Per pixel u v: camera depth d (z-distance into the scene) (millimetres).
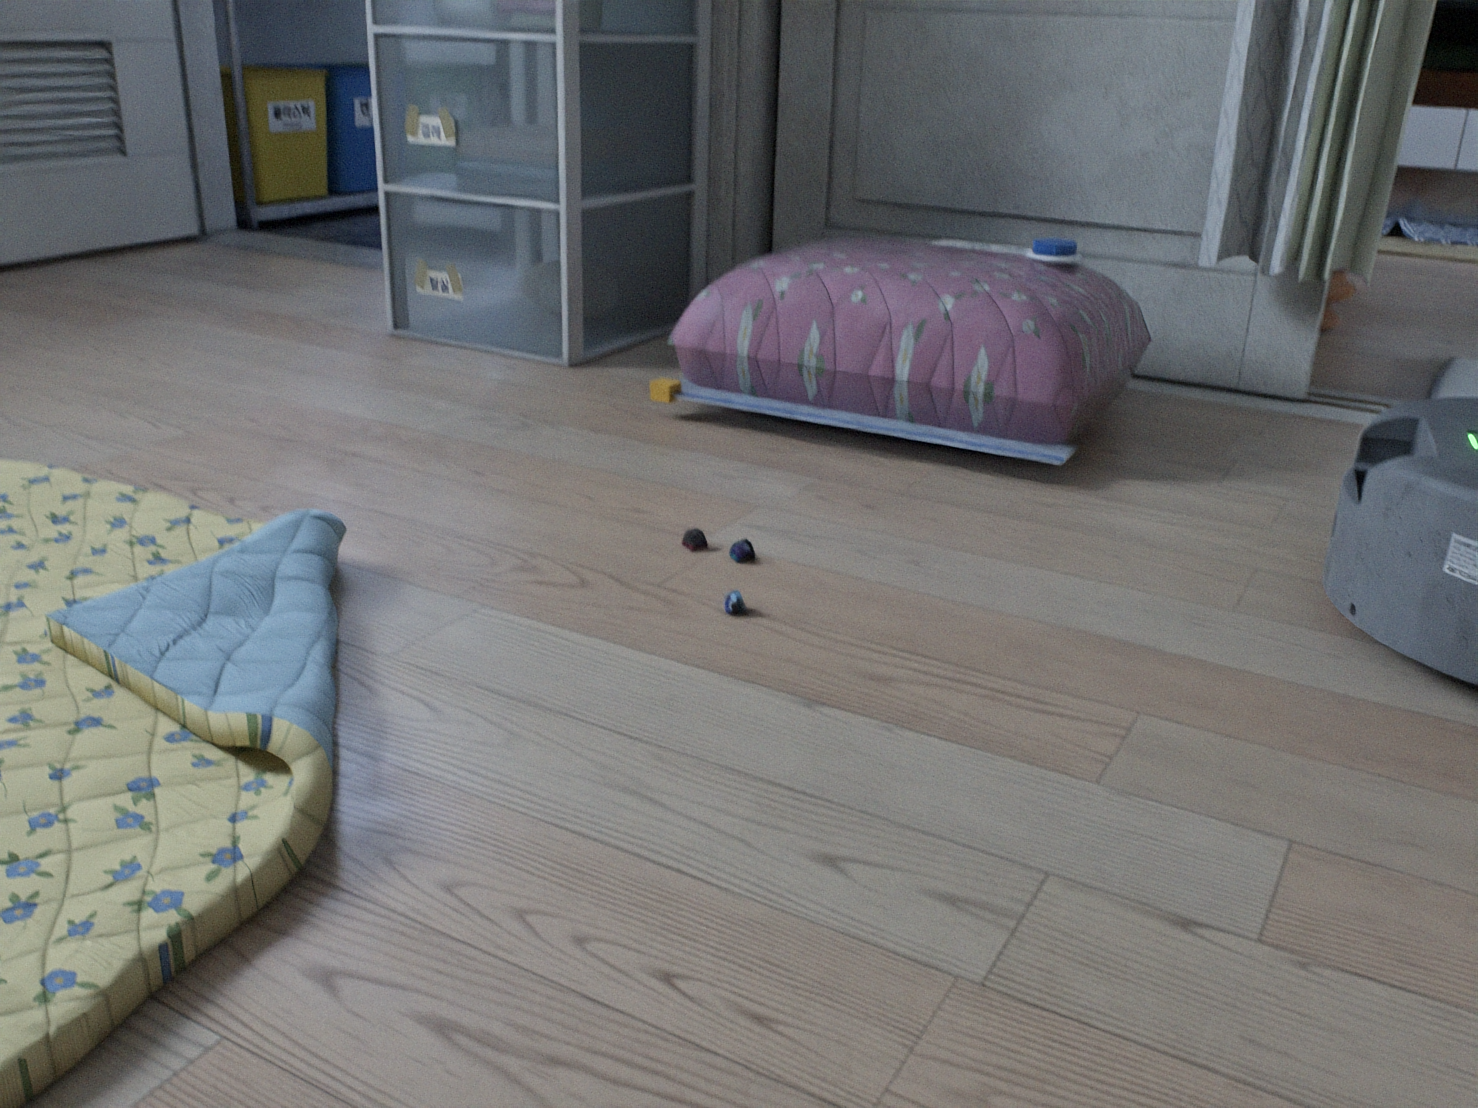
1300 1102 609
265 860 714
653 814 811
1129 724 935
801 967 685
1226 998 673
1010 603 1123
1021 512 1333
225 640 941
